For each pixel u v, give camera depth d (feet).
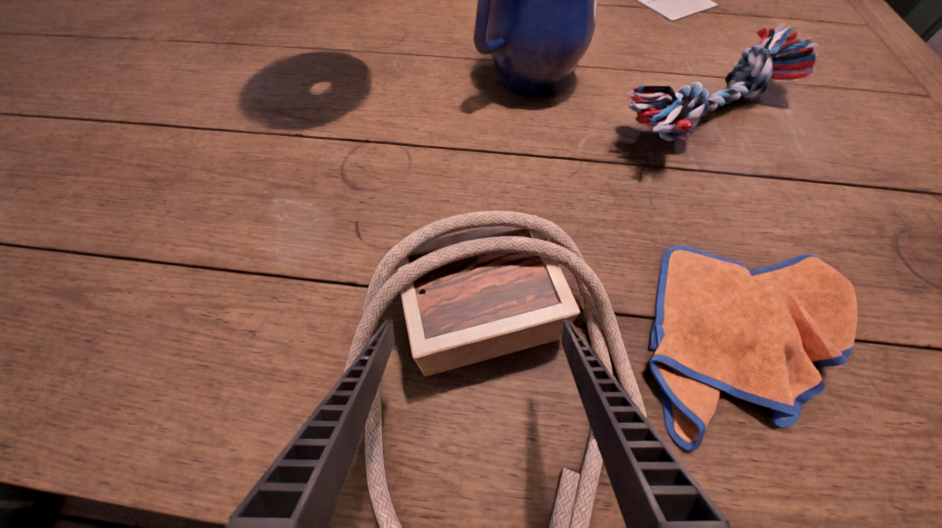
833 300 0.890
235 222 1.115
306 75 1.510
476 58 1.578
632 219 1.119
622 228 1.101
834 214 1.129
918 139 1.312
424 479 0.763
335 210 1.138
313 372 0.878
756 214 1.129
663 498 0.329
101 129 1.344
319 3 1.838
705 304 0.940
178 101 1.426
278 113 1.383
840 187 1.188
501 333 0.730
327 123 1.351
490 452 0.789
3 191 1.185
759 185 1.192
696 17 1.764
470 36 1.667
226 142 1.302
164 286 0.999
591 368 0.509
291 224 1.110
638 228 1.101
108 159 1.260
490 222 0.810
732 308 0.889
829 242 1.074
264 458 0.782
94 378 0.869
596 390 0.465
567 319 0.769
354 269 1.028
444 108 1.395
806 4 1.844
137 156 1.267
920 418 0.818
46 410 0.830
